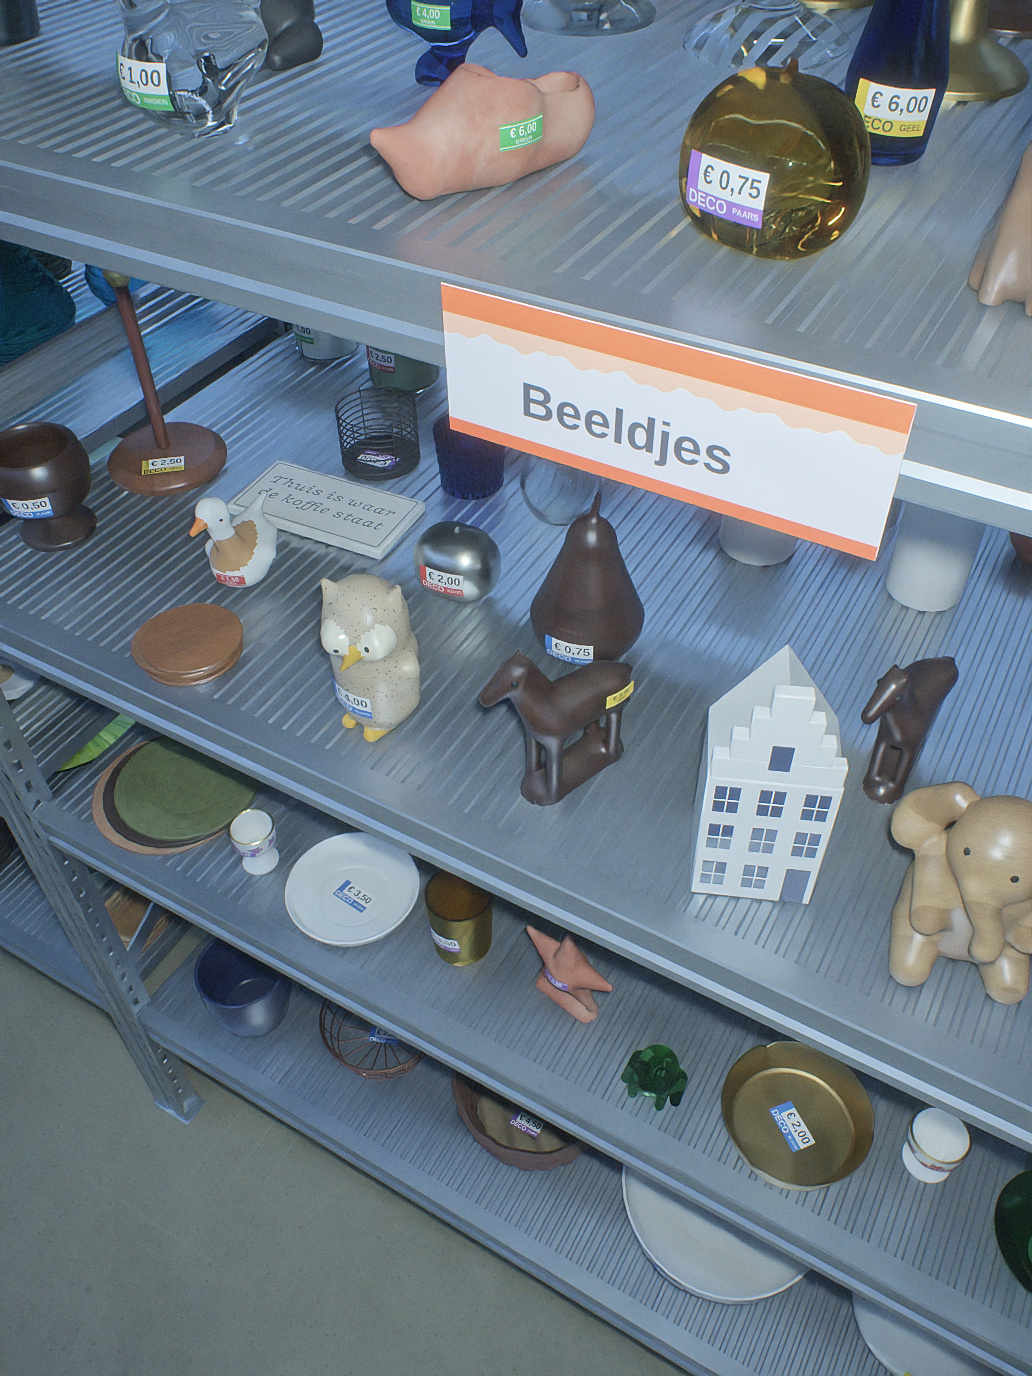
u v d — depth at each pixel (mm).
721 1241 1303
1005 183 554
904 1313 904
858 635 940
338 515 1051
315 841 1206
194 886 1166
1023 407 408
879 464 438
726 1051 1029
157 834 1197
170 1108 1776
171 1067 1687
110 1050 1852
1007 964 685
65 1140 1746
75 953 1628
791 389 438
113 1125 1762
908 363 431
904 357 434
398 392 1120
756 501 479
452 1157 1413
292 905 1126
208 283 571
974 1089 667
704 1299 1292
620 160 582
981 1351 882
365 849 1183
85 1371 1521
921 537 916
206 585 998
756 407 450
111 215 580
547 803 813
